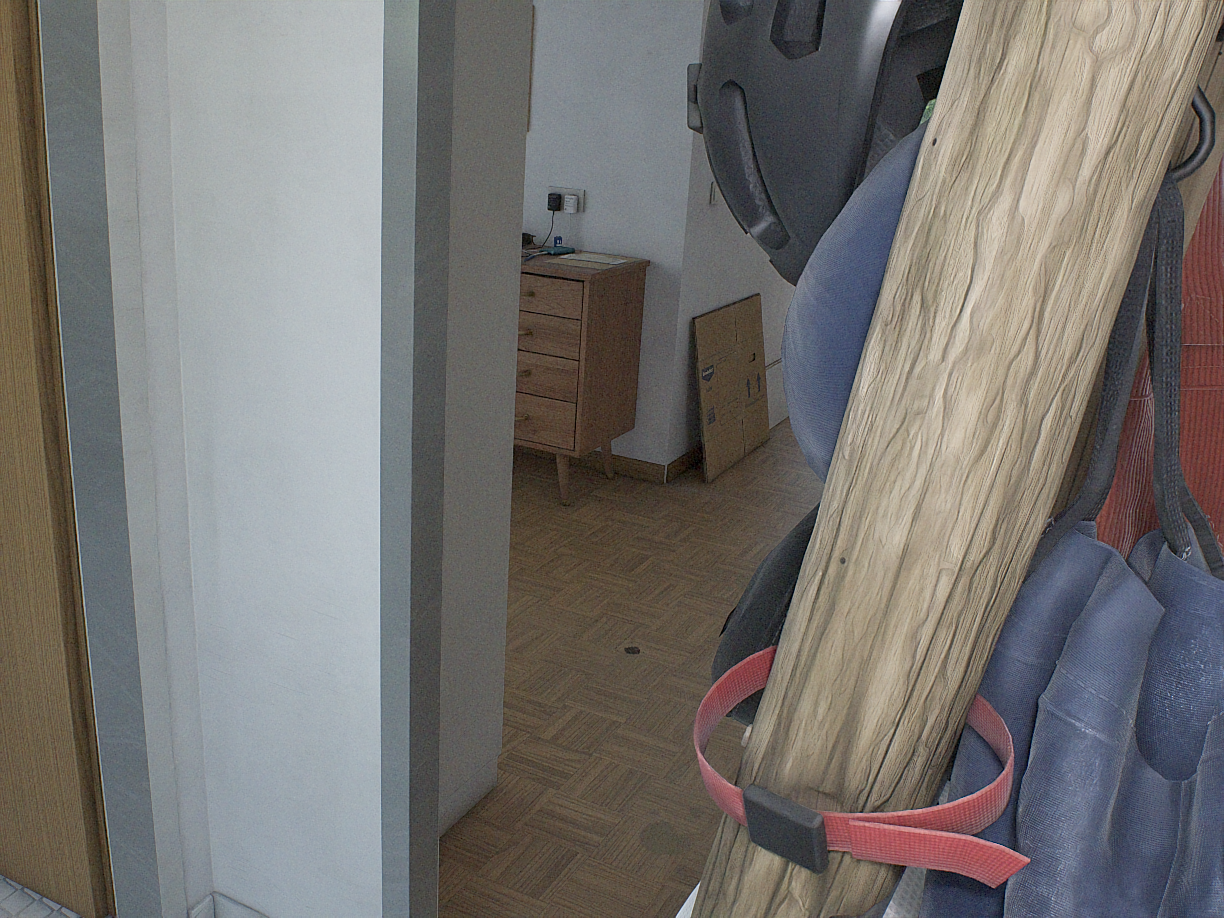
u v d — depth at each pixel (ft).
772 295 16.633
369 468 5.022
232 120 4.888
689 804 7.855
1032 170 1.012
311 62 4.623
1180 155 2.172
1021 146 1.011
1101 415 1.257
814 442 1.457
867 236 1.327
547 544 12.125
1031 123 1.002
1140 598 1.238
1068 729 1.203
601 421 13.227
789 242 1.593
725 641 2.015
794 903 1.340
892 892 1.402
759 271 15.900
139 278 5.052
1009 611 1.374
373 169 4.614
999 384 1.081
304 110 4.699
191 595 5.766
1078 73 0.979
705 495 13.900
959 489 1.119
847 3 1.347
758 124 1.493
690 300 13.802
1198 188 2.172
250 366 5.198
